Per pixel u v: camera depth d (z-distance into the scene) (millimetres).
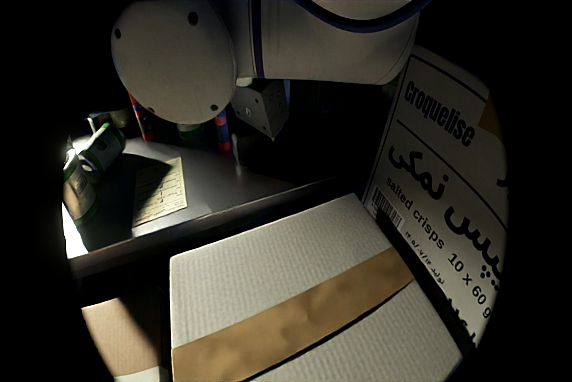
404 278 256
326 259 272
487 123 168
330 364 197
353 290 245
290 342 208
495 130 161
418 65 231
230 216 385
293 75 182
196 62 128
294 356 201
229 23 126
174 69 130
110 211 355
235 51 135
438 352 199
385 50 152
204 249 274
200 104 153
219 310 226
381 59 158
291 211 1133
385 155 318
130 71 127
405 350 203
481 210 191
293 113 617
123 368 213
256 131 417
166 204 372
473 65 213
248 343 206
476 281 205
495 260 178
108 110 501
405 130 272
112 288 862
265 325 218
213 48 122
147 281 918
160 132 531
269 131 375
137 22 103
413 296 241
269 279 252
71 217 305
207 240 1082
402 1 106
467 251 214
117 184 401
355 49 147
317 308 231
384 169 326
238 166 449
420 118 246
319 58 160
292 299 236
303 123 581
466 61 215
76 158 292
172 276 246
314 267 264
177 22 108
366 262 269
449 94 203
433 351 200
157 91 142
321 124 581
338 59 160
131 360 221
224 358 195
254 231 296
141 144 494
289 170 448
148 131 494
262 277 254
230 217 387
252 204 391
